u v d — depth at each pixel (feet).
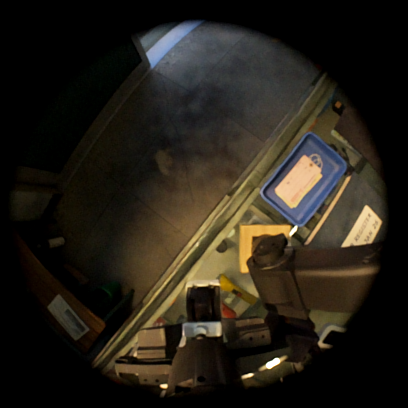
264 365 0.487
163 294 1.154
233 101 3.967
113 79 3.538
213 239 1.114
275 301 0.590
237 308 2.719
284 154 1.077
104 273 4.379
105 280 4.383
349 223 0.936
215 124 4.022
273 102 3.882
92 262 4.402
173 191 4.154
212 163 4.054
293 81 3.815
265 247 0.692
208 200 4.086
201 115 4.044
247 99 3.936
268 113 3.903
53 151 3.477
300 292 0.514
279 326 0.888
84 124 3.753
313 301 0.486
